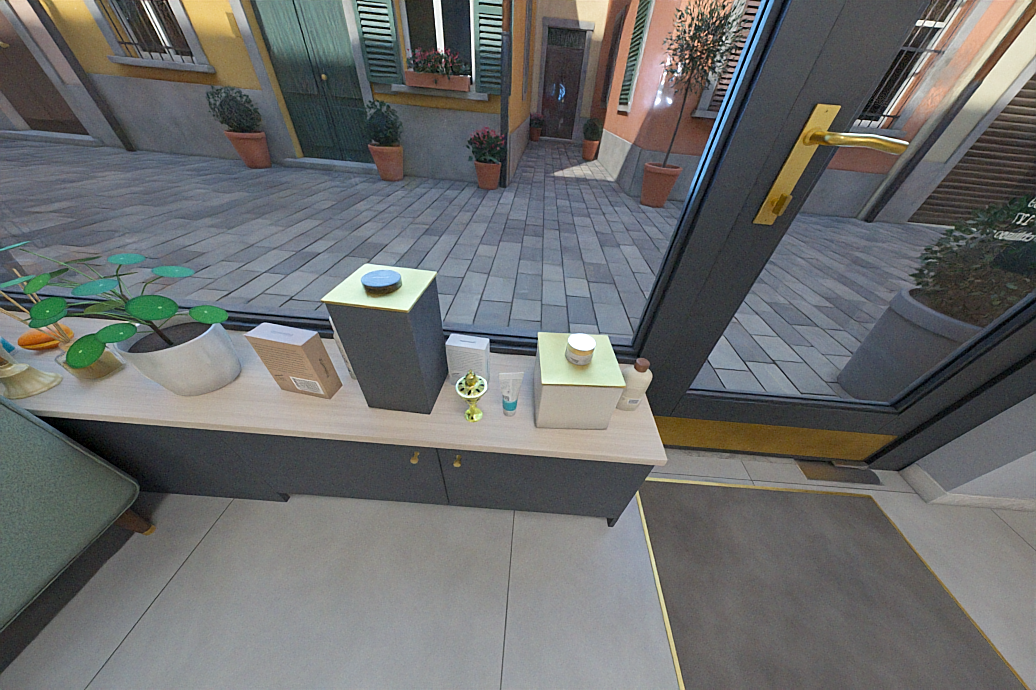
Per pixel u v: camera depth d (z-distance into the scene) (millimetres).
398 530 935
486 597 827
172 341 666
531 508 919
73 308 880
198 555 849
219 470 845
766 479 1165
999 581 956
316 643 735
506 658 740
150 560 832
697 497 1085
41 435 630
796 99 511
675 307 782
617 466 739
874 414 1039
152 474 880
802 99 521
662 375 961
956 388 944
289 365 669
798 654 784
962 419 1014
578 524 988
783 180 595
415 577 849
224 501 959
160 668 686
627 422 746
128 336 538
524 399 777
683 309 784
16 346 781
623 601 844
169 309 576
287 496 971
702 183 612
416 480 832
